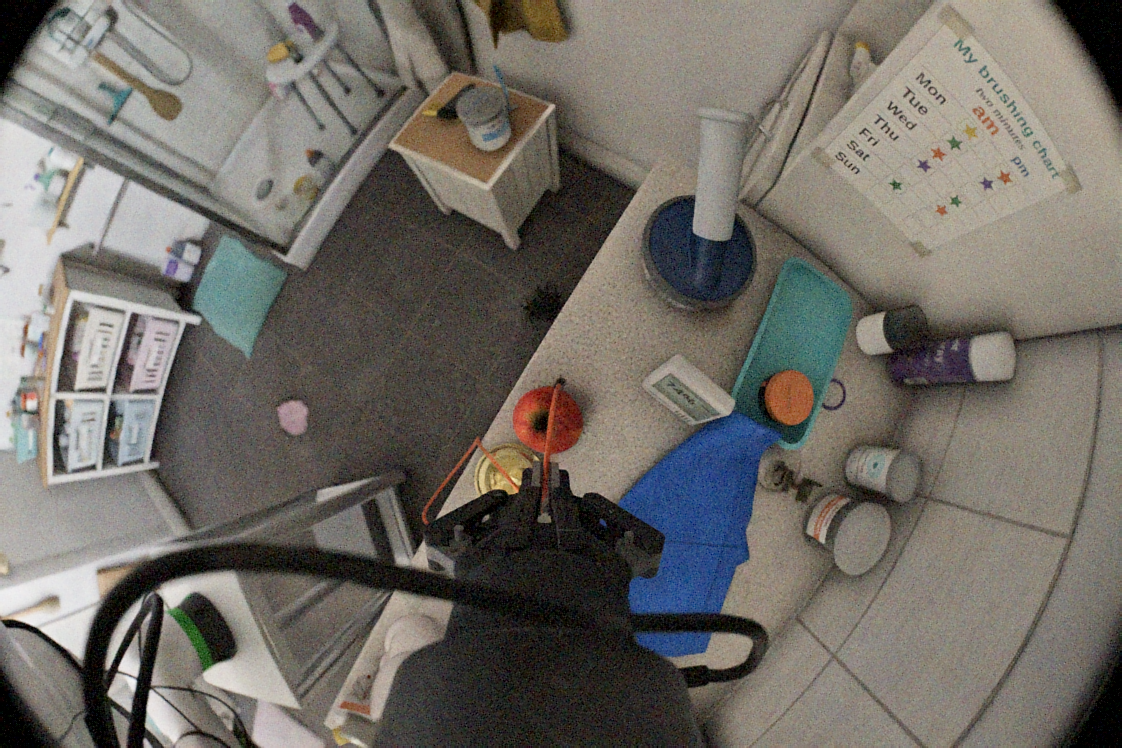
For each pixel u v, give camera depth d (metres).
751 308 0.399
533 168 0.999
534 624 0.101
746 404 0.393
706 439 0.368
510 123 0.823
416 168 0.963
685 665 0.391
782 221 0.389
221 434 1.323
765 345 0.394
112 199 0.731
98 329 0.822
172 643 0.319
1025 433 0.174
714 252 0.322
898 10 0.204
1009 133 0.085
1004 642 0.102
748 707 0.340
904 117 0.160
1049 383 0.152
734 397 0.376
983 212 0.158
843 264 0.374
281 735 1.266
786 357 0.392
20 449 0.417
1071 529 0.081
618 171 1.211
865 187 0.254
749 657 0.107
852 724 0.197
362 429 1.286
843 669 0.260
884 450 0.330
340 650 0.631
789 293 0.393
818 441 0.391
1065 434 0.118
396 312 1.291
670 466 0.379
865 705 0.201
